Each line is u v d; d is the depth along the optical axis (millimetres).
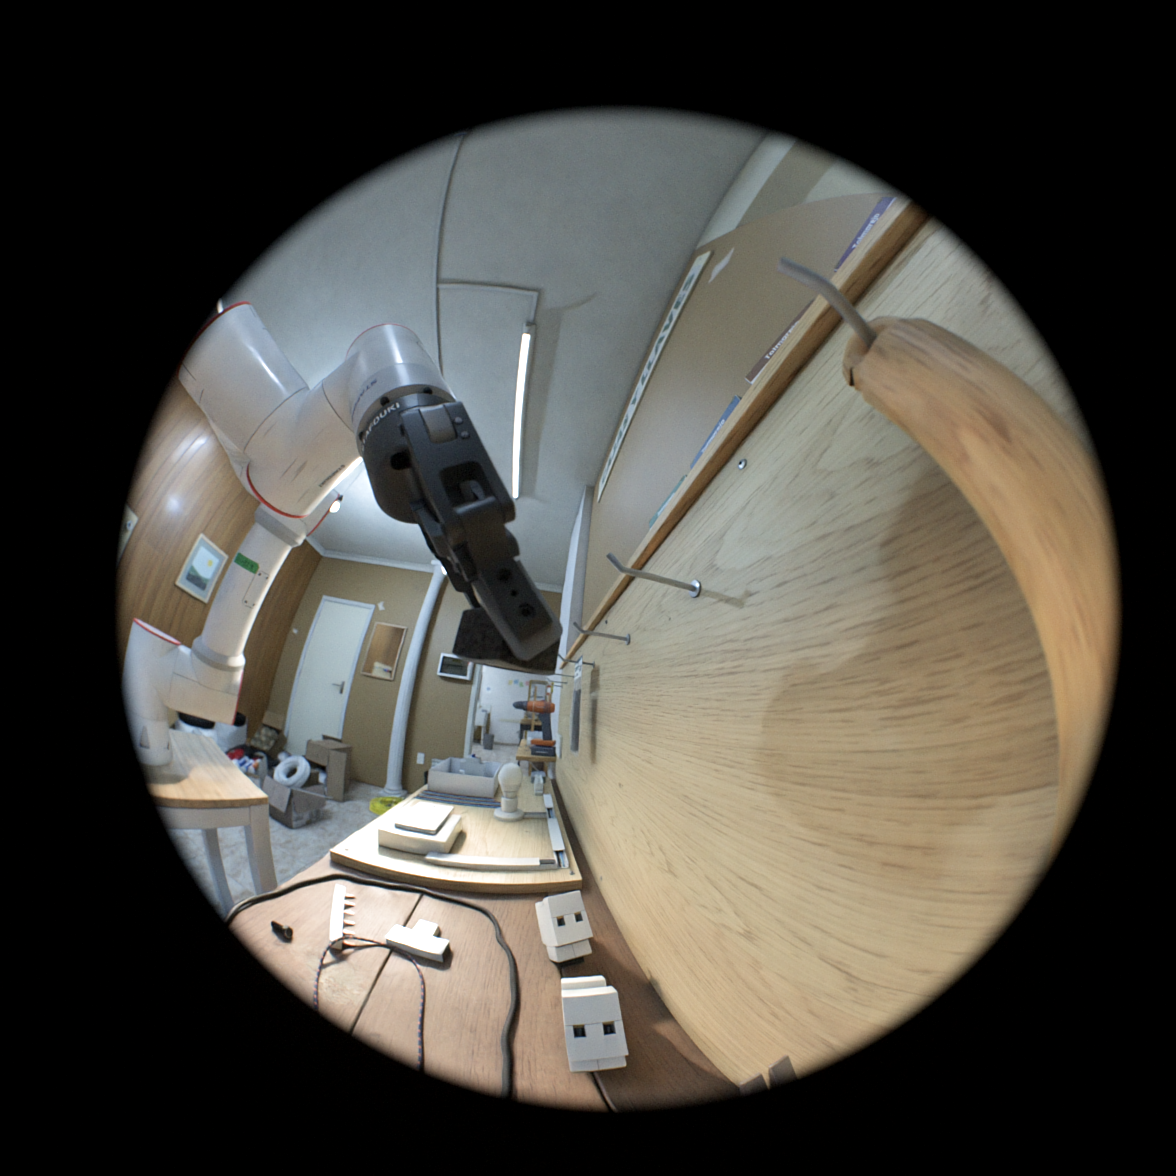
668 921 107
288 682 1470
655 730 198
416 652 2176
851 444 68
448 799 442
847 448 70
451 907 148
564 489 1771
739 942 57
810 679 83
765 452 118
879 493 60
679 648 186
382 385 77
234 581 138
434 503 62
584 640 583
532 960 103
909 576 51
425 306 518
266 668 1269
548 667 103
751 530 128
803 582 93
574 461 1540
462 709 2279
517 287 560
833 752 66
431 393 97
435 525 85
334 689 1745
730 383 287
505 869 240
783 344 82
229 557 736
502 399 1088
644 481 634
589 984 68
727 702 127
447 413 64
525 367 913
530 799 551
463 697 2333
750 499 130
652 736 200
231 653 135
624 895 174
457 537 66
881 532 60
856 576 70
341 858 131
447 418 63
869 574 65
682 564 200
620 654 317
